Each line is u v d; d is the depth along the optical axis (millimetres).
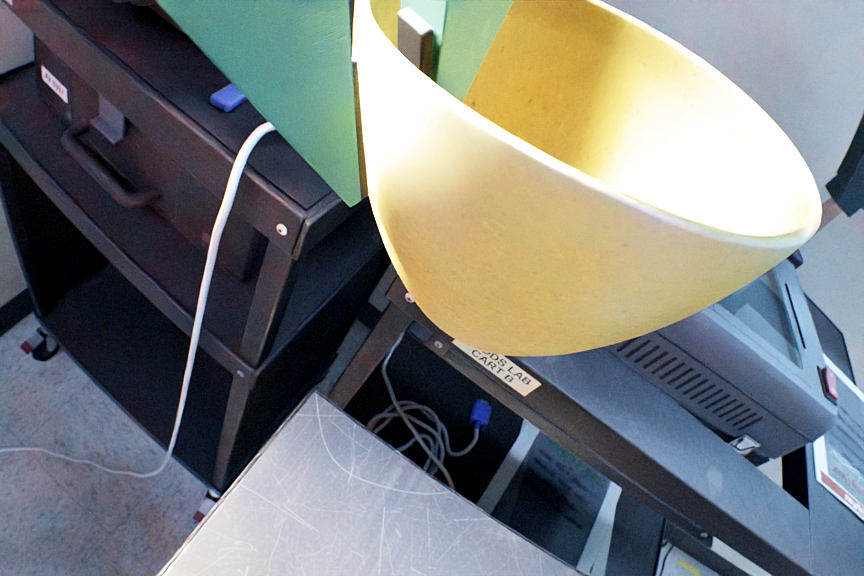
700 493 373
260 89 51
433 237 77
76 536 817
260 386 615
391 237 92
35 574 717
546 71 136
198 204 477
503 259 70
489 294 80
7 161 594
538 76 137
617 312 74
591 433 385
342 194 82
